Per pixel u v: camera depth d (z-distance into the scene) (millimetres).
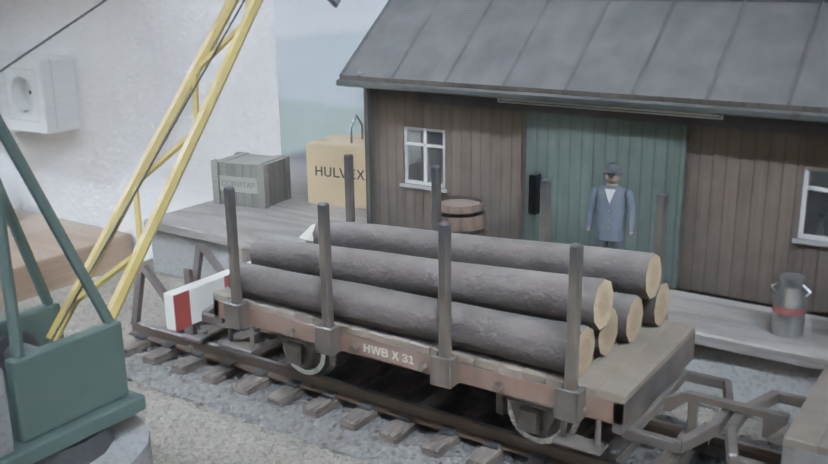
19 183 1129
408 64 615
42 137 1080
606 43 556
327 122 827
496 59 585
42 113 1001
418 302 431
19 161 373
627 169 544
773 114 478
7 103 1033
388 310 436
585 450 389
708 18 538
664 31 544
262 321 487
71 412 399
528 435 431
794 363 458
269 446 463
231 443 466
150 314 642
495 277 418
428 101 610
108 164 1024
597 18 574
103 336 408
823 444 338
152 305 659
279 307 481
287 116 852
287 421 483
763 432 397
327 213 439
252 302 489
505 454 445
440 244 403
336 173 740
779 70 494
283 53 837
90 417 405
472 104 592
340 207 744
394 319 435
